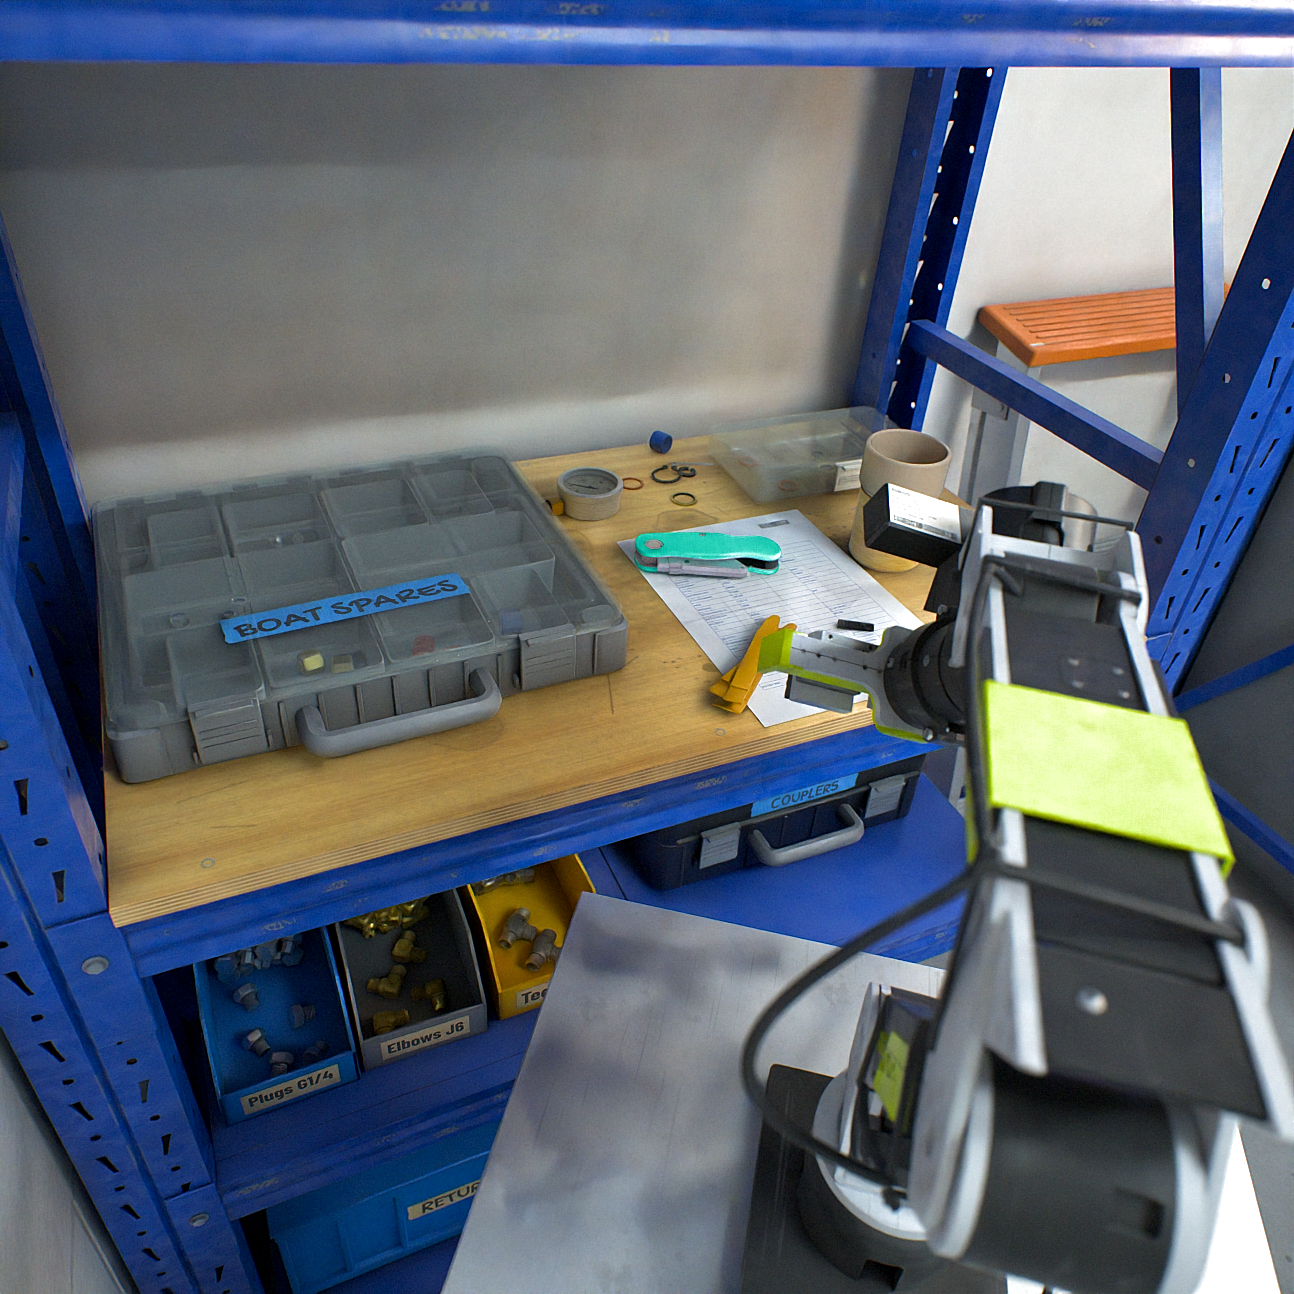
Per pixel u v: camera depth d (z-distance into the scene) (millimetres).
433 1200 1168
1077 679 389
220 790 724
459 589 827
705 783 819
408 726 740
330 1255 1145
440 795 733
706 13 489
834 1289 557
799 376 1287
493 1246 578
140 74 845
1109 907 274
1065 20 568
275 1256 1201
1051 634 419
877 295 1215
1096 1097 280
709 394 1248
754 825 1118
